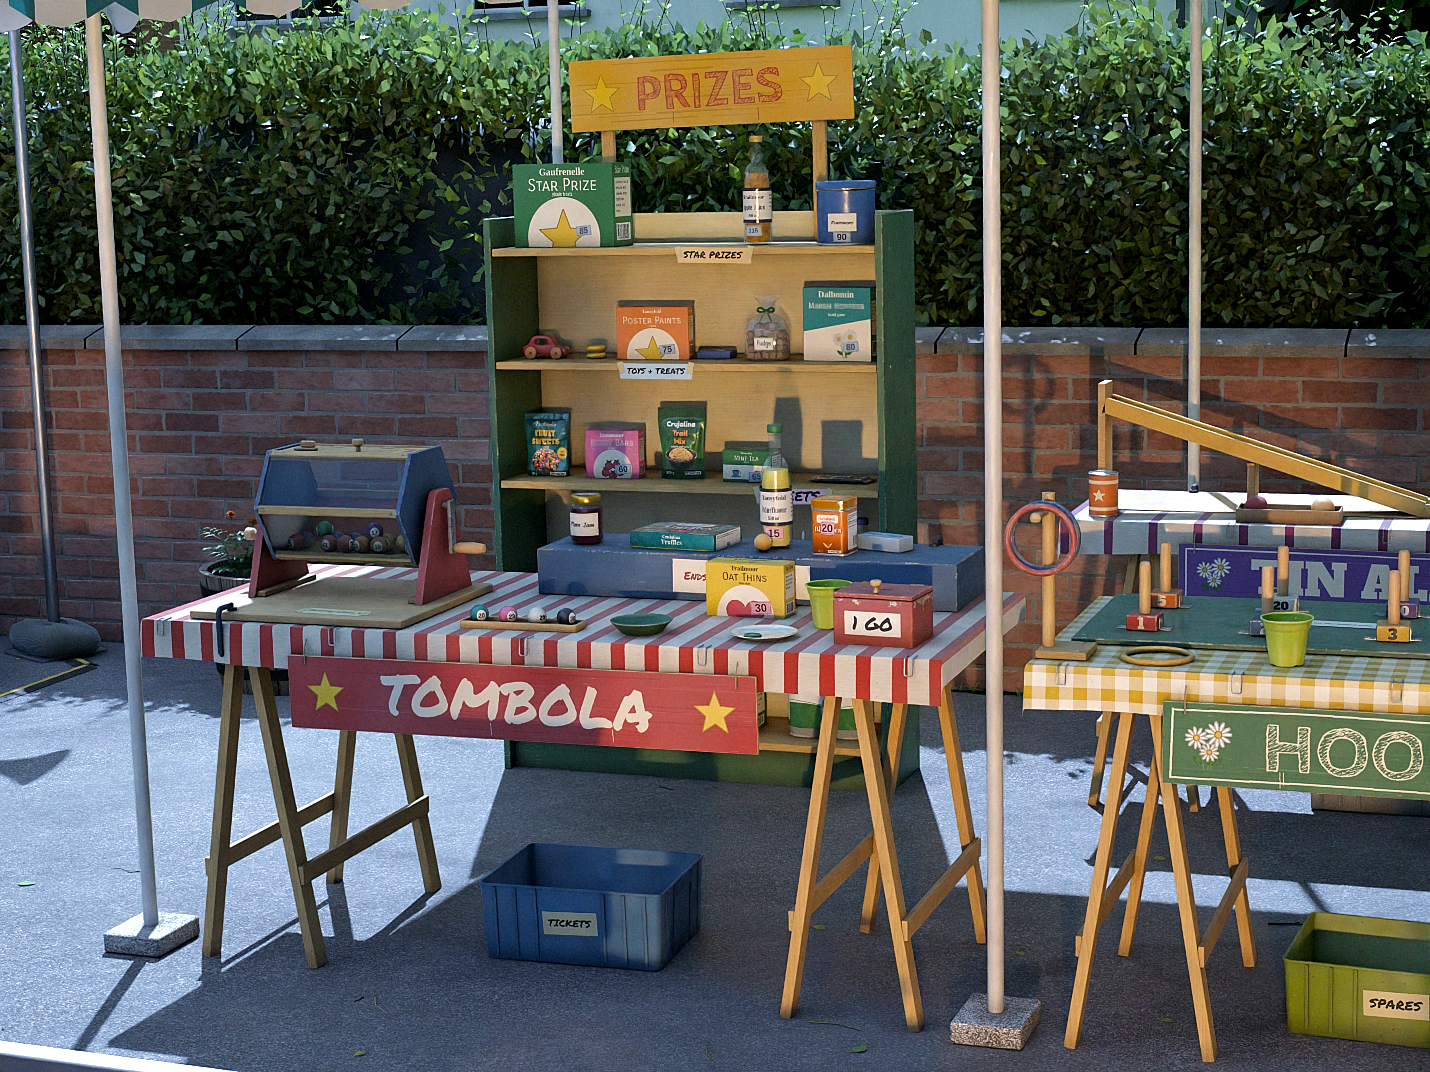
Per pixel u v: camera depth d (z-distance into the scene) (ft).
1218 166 23.753
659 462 21.799
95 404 27.417
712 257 20.298
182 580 27.408
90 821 20.322
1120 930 16.906
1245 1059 14.476
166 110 28.323
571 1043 15.024
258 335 26.563
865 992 15.804
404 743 18.018
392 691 15.698
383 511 16.194
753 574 15.820
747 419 21.444
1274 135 24.350
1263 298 23.732
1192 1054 14.580
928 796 20.499
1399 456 22.602
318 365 26.354
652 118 21.197
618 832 19.648
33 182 28.707
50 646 26.797
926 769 21.381
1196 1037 14.854
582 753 21.574
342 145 28.301
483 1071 14.596
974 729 22.786
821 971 16.228
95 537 27.724
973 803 20.247
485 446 25.820
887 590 14.963
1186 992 15.643
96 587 27.819
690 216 21.315
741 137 25.823
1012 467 23.893
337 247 27.509
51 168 28.054
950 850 18.923
